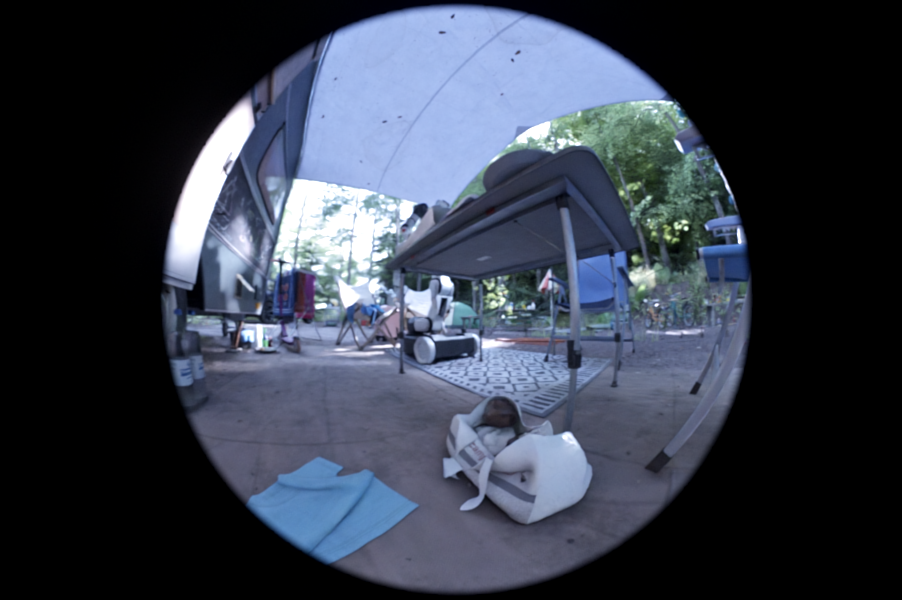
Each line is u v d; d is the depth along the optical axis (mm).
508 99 1327
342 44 558
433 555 130
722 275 169
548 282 5797
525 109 1441
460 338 1659
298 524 115
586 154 315
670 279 4235
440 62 925
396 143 1775
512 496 221
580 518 162
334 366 1197
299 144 1472
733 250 126
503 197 536
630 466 238
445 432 523
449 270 1432
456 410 686
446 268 1375
